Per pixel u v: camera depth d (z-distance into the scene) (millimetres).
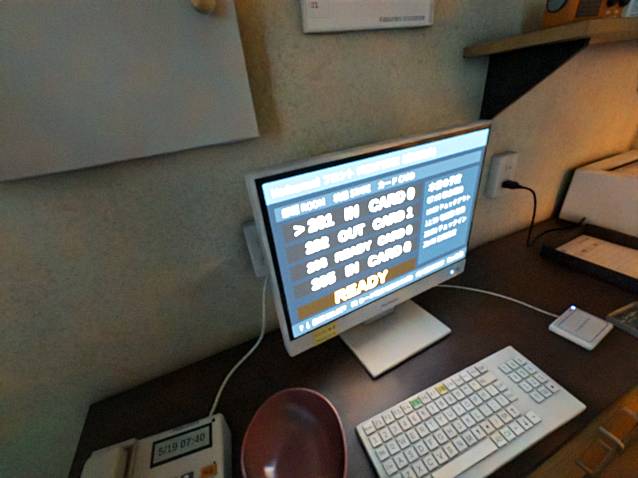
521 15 614
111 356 549
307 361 592
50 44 290
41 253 432
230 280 589
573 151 915
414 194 498
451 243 614
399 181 470
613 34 476
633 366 501
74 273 462
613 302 636
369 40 502
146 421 518
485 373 505
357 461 423
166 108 353
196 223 510
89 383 554
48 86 302
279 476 409
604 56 783
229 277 585
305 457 427
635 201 800
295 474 409
